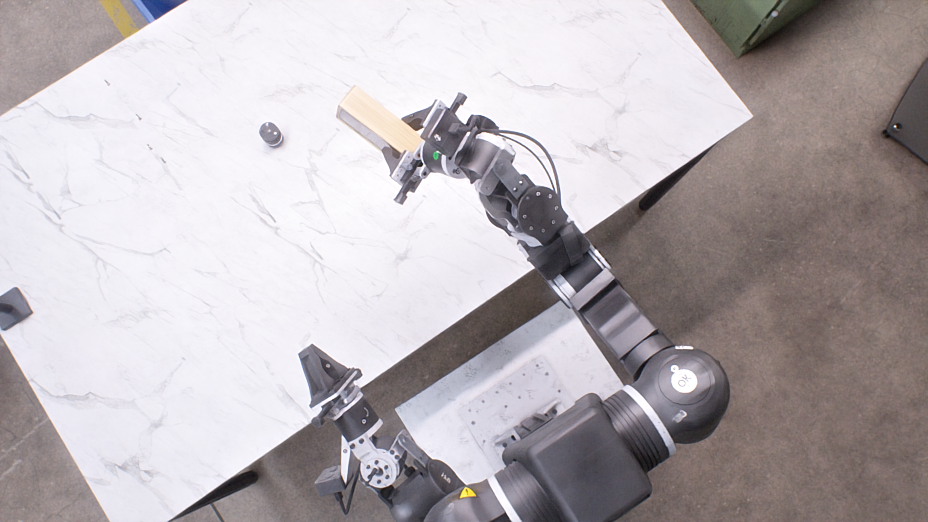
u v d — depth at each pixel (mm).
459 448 1574
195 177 1407
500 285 1370
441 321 1359
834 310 2095
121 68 1445
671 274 2114
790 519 2000
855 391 2057
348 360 1348
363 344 1353
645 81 1436
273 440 1324
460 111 1427
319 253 1381
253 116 1427
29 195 1402
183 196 1401
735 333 2085
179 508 1305
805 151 2174
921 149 2121
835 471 2021
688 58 1443
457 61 1444
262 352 1351
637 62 1442
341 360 1348
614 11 1461
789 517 2001
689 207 2147
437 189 1401
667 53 1445
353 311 1363
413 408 1589
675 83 1435
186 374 1345
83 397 1339
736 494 2012
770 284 2108
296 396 1337
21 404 2060
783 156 2171
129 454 1321
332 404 1000
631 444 848
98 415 1333
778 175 2162
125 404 1336
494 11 1462
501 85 1436
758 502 2008
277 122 1425
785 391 2057
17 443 2042
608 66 1441
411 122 1042
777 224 2137
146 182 1406
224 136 1421
